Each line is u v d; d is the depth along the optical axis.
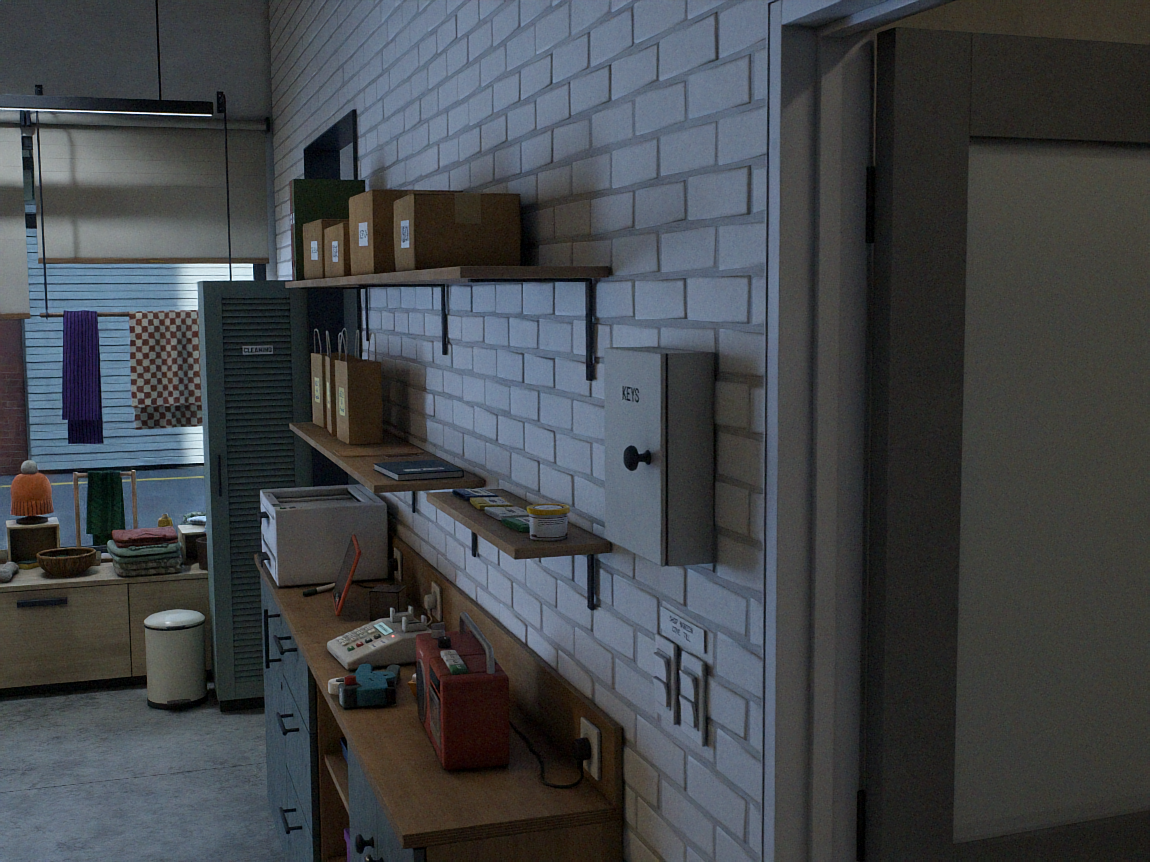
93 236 6.316
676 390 1.769
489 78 2.789
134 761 5.074
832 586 1.654
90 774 4.939
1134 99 1.698
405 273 2.465
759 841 1.715
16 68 6.172
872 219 1.628
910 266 1.608
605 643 2.248
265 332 5.530
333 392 3.870
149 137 6.355
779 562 1.642
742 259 1.696
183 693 5.711
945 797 1.701
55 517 6.348
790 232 1.603
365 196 2.946
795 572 1.650
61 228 6.269
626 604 2.140
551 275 2.117
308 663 3.112
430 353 3.419
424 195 2.452
